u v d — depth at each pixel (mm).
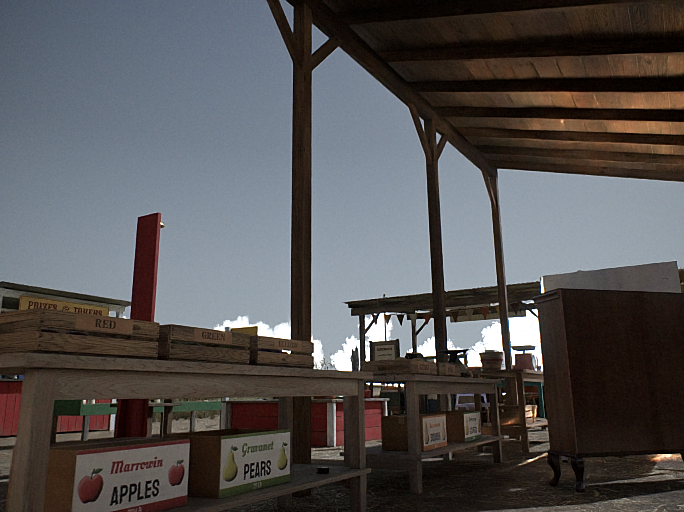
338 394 2790
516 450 5919
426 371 3825
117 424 4887
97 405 7446
